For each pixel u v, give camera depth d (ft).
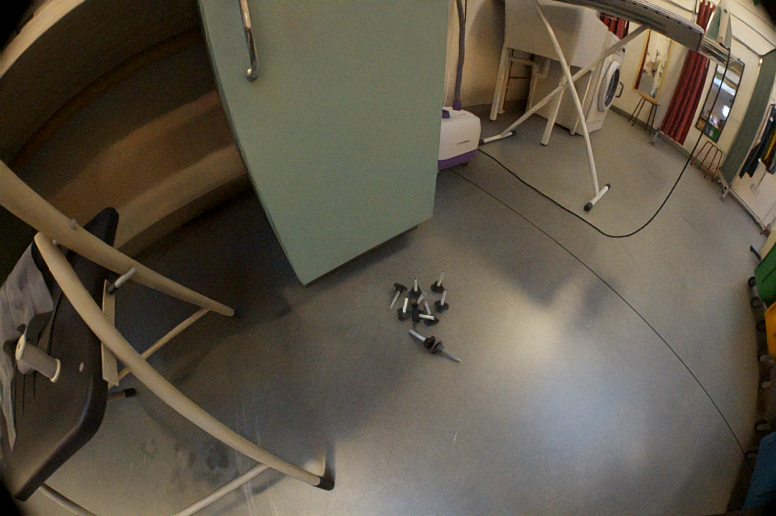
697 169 5.354
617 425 1.329
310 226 1.609
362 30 0.941
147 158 2.099
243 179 3.206
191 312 2.062
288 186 1.326
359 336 1.957
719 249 2.532
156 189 2.411
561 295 2.136
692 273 2.212
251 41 0.634
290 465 1.004
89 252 0.400
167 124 2.047
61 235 0.280
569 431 1.387
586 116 4.443
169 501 0.945
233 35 0.649
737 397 0.977
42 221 0.206
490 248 2.519
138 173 2.109
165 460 1.163
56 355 0.324
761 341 1.203
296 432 1.480
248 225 2.834
